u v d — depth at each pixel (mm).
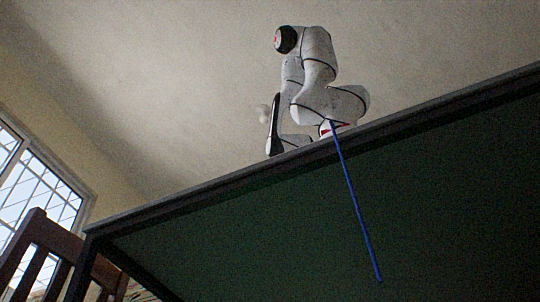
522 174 967
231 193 916
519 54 2486
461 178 966
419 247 1163
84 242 1010
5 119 2156
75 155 2571
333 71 1241
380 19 2286
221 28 2279
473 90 788
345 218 1050
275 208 1008
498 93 765
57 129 2484
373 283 1294
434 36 2375
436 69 2533
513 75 769
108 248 1050
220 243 1099
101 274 1143
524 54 2488
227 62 2431
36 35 2249
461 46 2429
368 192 984
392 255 1185
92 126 2711
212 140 2850
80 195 2580
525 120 848
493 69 2553
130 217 1000
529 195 1024
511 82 771
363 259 1192
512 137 881
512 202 1040
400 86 2610
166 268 1172
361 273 1247
